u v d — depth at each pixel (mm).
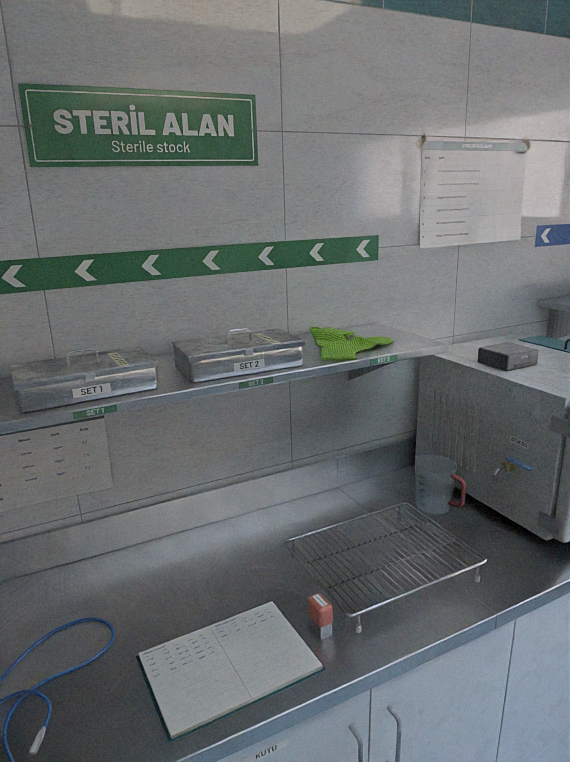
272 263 1445
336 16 1349
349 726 1086
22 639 1148
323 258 1509
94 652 1110
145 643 1131
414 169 1567
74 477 1357
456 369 1577
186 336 1394
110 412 1050
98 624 1186
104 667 1073
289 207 1427
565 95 1749
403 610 1200
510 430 1433
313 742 1052
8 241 1162
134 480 1433
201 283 1376
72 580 1330
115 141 1200
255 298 1452
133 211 1259
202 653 1087
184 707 969
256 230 1404
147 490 1457
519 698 1358
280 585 1293
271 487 1615
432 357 1661
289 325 1518
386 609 1205
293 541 1381
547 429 1328
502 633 1245
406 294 1670
